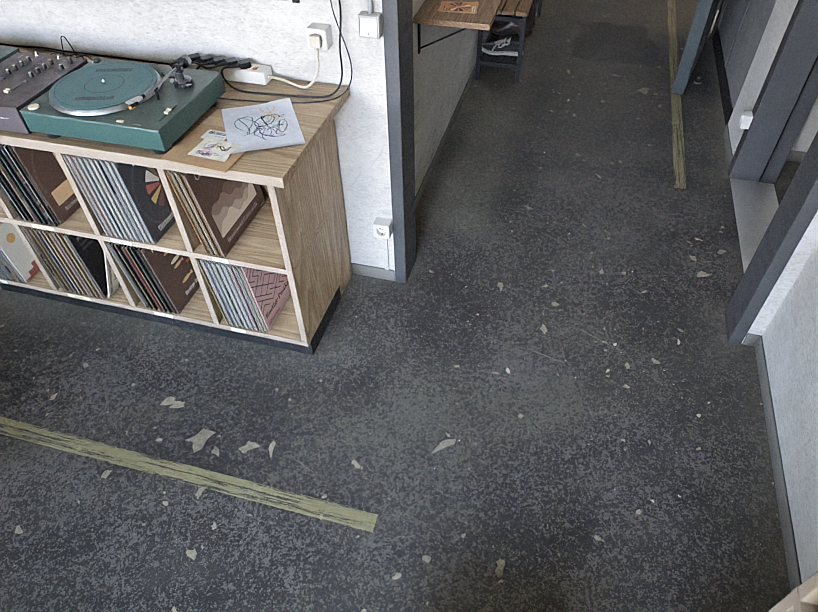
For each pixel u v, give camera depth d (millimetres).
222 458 2037
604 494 1931
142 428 2123
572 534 1843
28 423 2143
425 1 2448
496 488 1950
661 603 1704
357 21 1865
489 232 2841
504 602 1711
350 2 1830
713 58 4078
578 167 3204
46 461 2038
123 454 2052
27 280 2464
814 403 1799
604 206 2968
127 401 2203
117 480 1986
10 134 1829
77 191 1976
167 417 2153
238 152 1736
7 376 2289
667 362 2295
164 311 2345
